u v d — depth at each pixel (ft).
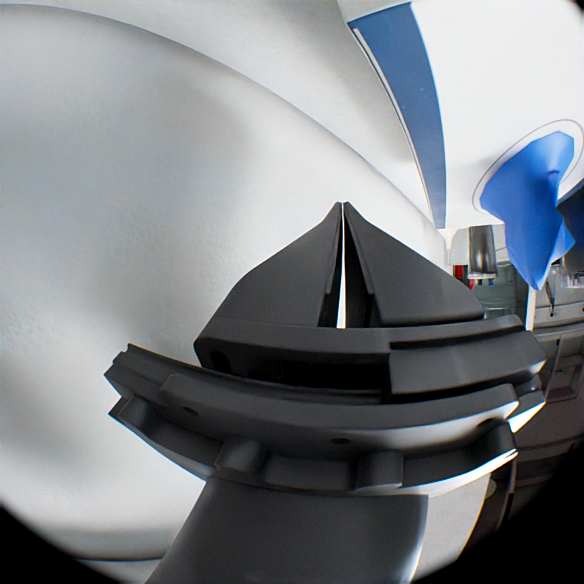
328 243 0.205
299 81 0.425
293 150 0.514
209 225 0.359
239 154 0.411
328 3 0.235
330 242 0.207
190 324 0.318
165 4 0.230
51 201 0.208
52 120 0.204
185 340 0.308
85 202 0.239
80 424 0.174
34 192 0.192
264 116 0.465
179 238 0.324
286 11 0.259
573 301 2.310
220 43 0.328
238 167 0.407
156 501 0.187
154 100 0.308
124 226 0.273
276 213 0.457
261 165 0.444
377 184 0.840
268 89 0.485
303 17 0.268
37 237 0.193
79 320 0.216
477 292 5.031
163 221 0.310
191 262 0.332
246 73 0.408
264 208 0.438
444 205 0.394
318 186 0.562
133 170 0.286
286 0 0.238
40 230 0.196
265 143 0.458
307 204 0.525
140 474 0.198
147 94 0.300
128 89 0.279
